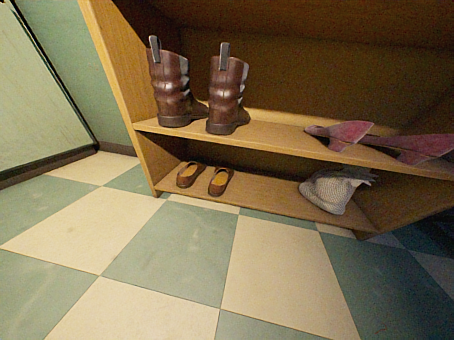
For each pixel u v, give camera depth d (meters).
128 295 0.320
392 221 0.424
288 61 0.410
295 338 0.290
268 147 0.314
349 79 0.412
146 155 0.430
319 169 0.652
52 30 0.480
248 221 0.533
